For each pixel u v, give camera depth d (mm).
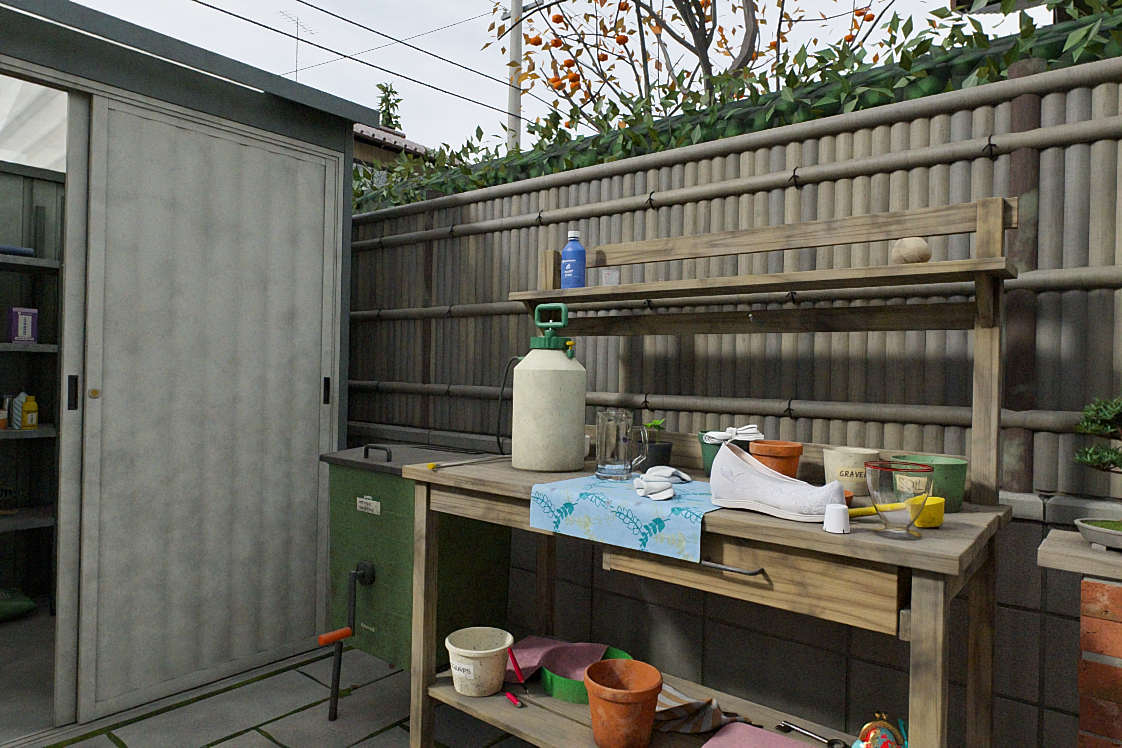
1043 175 1553
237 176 2456
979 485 1409
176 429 2318
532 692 1750
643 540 1313
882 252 1761
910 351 1716
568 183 2392
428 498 1760
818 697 1817
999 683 1567
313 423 2698
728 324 1772
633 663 1597
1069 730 1486
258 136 2505
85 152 2127
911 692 1052
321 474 2726
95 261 2125
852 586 1113
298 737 2086
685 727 1569
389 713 2243
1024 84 1560
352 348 3171
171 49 2170
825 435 1844
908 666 1684
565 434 1719
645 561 1355
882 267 1416
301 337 2653
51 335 3320
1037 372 1557
